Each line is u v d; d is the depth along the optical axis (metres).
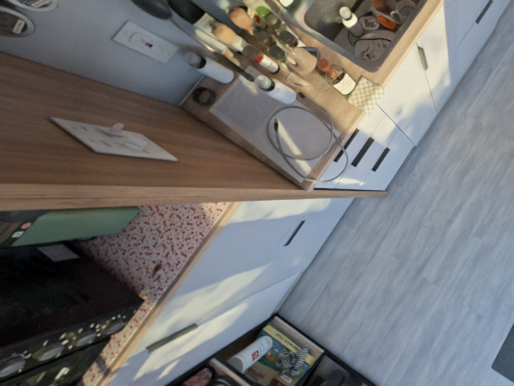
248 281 1.108
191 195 0.466
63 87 0.515
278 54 0.734
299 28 0.858
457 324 1.591
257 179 0.657
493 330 1.586
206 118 0.816
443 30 1.056
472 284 1.624
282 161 0.797
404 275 1.631
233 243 0.889
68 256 0.704
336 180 0.946
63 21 0.548
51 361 0.586
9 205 0.281
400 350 1.570
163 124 0.630
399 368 1.556
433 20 0.929
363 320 1.594
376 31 1.043
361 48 0.978
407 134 1.395
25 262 0.635
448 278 1.629
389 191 1.705
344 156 0.899
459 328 1.588
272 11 0.786
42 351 0.549
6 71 0.452
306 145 0.804
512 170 1.725
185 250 0.758
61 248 0.712
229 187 0.537
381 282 1.625
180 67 0.771
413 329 1.587
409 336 1.581
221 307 1.036
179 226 0.767
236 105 0.822
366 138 0.975
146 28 0.663
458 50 1.376
